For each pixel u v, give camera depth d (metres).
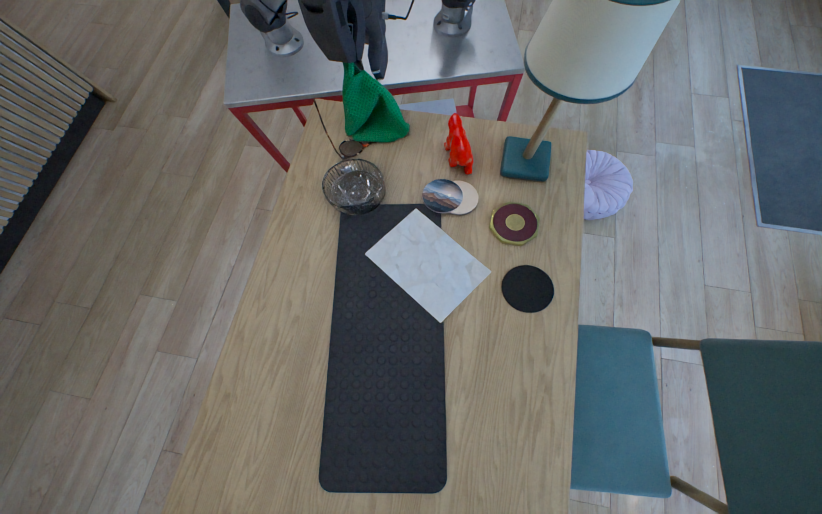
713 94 1.536
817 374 0.429
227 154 1.514
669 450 1.090
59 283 1.340
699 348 0.652
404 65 0.740
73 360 1.241
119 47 1.750
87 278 1.343
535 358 0.492
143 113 1.604
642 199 1.379
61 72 1.401
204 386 1.198
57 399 1.200
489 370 0.489
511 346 0.499
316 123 0.641
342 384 0.485
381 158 0.611
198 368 1.218
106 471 1.121
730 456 0.541
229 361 0.504
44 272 1.358
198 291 1.312
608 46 0.296
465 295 0.525
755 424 0.504
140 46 1.748
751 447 0.508
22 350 1.260
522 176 0.572
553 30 0.317
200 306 1.292
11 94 1.259
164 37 1.764
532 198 0.576
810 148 1.425
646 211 1.361
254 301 0.533
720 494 1.047
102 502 1.092
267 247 0.562
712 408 0.583
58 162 1.485
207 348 1.240
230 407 0.484
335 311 0.519
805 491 0.432
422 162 0.606
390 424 0.466
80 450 1.144
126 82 1.671
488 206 0.573
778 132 1.456
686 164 1.425
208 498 0.448
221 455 0.464
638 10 0.266
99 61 1.722
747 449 0.514
